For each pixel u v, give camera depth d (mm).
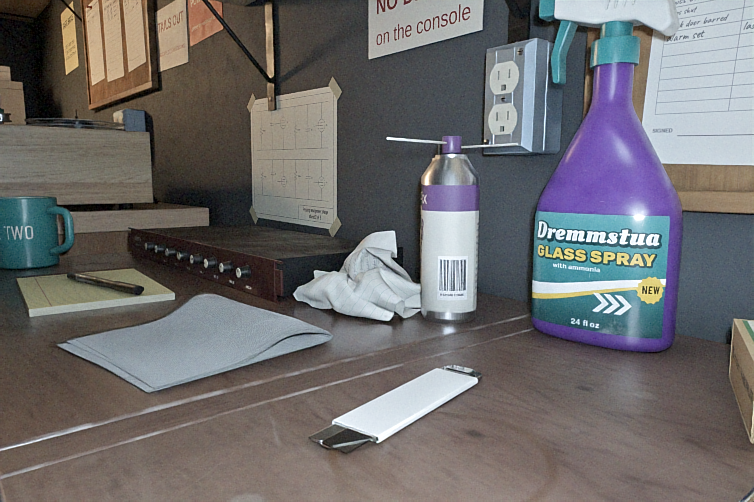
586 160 424
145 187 1139
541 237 450
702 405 320
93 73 1849
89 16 1822
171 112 1378
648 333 405
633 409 314
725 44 431
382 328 476
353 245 708
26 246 769
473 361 392
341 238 789
